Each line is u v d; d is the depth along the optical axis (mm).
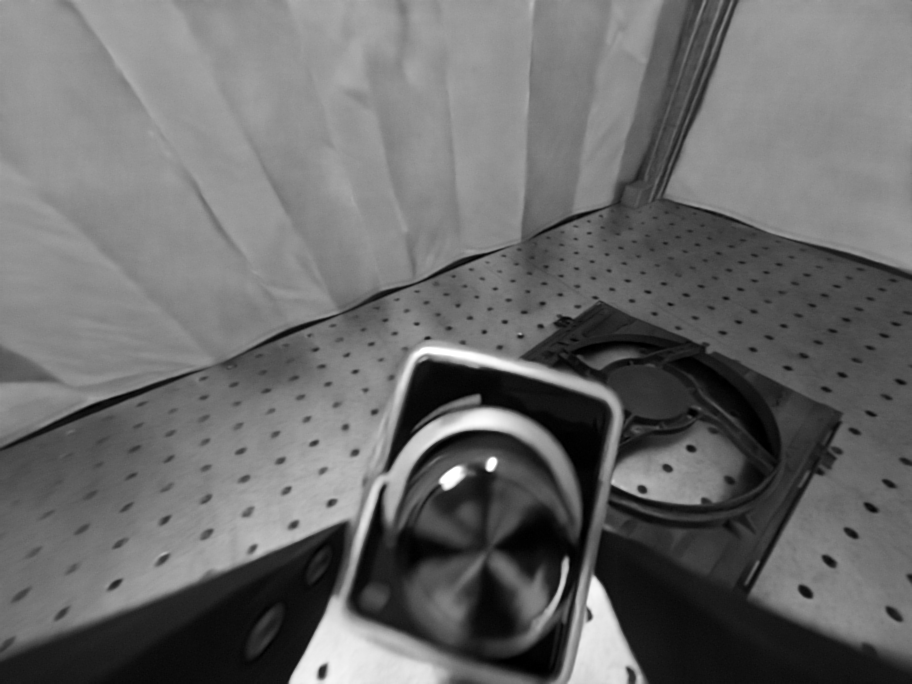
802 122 335
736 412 231
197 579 184
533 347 281
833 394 234
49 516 221
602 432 78
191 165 222
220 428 255
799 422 202
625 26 326
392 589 75
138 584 185
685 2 343
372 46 229
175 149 213
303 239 283
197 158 221
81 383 269
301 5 204
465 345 298
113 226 213
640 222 433
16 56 161
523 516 55
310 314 335
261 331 318
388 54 238
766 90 347
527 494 55
